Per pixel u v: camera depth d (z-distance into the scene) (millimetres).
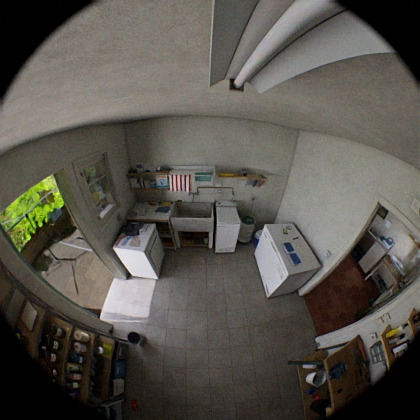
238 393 573
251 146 2147
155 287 1930
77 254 2082
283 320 1476
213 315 1625
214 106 1028
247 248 2813
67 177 850
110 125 1416
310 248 1783
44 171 542
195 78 378
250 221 2670
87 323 754
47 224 2086
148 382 594
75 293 1347
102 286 1688
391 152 414
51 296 449
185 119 1849
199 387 662
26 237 1337
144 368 770
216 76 253
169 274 2187
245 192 2644
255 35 89
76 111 376
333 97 273
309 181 1858
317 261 1491
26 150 290
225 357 1070
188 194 2496
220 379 781
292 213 2369
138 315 1454
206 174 2013
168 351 1080
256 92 507
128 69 213
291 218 2398
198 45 162
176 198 2642
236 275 2252
